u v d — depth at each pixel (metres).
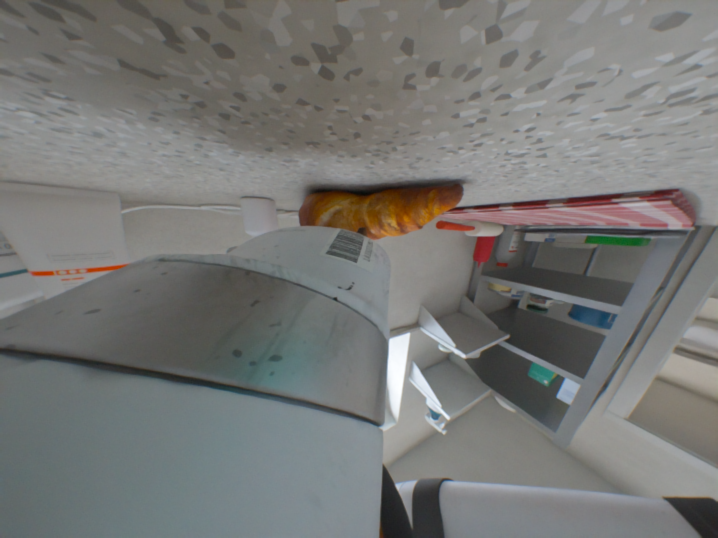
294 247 0.063
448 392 0.746
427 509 0.134
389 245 0.567
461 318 0.799
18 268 0.192
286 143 0.057
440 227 0.416
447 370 0.862
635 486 0.878
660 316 0.773
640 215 0.168
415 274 0.657
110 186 0.142
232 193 0.157
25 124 0.050
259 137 0.054
